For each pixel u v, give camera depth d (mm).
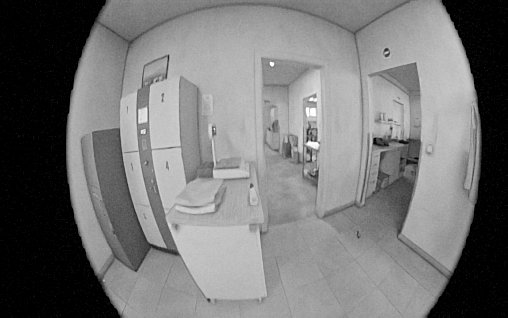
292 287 882
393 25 784
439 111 473
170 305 427
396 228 1133
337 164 1805
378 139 2283
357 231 1398
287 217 1981
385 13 814
